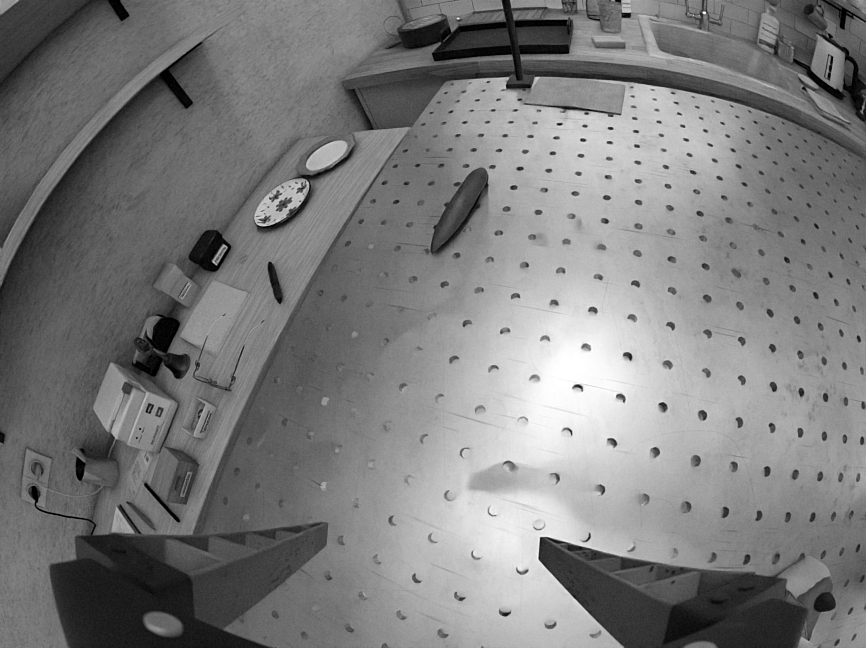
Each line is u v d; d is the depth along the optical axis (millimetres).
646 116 544
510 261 466
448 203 559
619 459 312
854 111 371
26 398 367
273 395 469
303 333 507
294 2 732
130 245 588
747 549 212
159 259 666
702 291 365
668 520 265
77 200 440
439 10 1124
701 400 310
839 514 162
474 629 264
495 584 285
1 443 276
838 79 354
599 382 357
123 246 572
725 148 457
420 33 928
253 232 757
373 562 325
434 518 336
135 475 518
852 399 218
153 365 628
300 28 799
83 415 514
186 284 680
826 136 441
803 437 239
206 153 703
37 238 368
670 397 324
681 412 312
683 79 595
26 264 353
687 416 308
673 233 420
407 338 453
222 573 55
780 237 354
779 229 360
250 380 543
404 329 461
